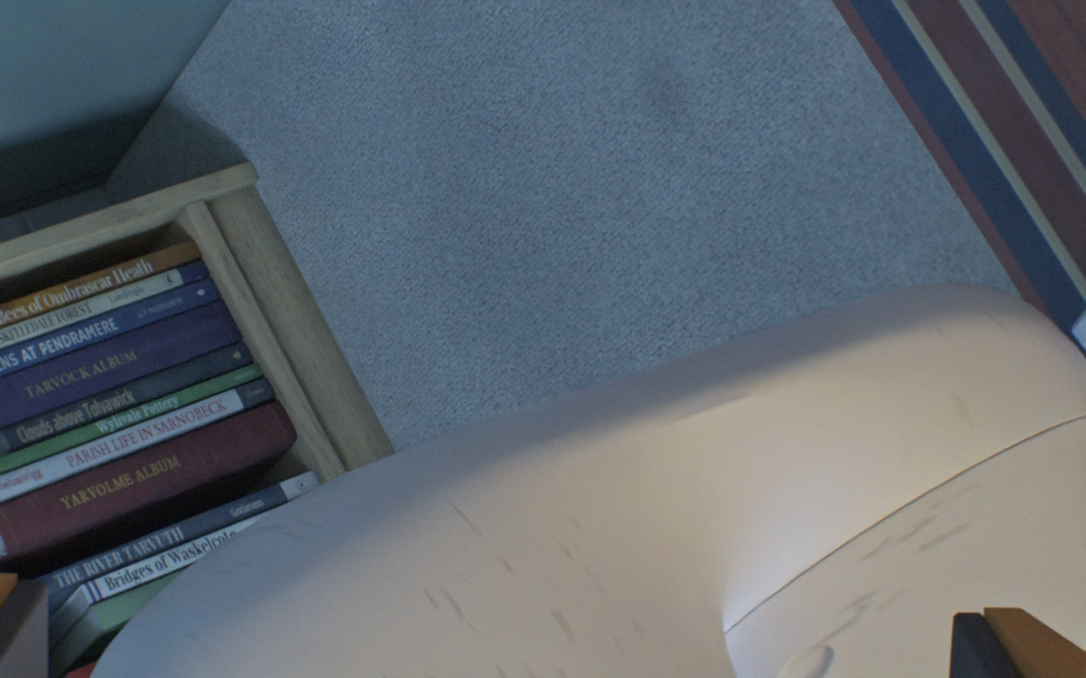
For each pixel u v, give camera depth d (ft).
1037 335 1.622
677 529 1.437
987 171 6.560
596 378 8.033
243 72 9.004
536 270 8.098
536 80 7.823
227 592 1.350
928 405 1.545
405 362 8.784
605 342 7.948
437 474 1.377
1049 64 6.303
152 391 8.756
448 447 1.401
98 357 8.726
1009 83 6.418
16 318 8.658
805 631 1.543
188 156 9.437
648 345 7.798
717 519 1.471
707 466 1.462
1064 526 1.543
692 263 7.539
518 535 1.361
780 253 7.248
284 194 9.036
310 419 8.873
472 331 8.445
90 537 8.719
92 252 8.973
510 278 8.210
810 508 1.520
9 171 9.348
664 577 1.412
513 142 7.995
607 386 1.477
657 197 7.568
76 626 8.544
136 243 9.112
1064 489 1.555
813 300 7.204
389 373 8.876
